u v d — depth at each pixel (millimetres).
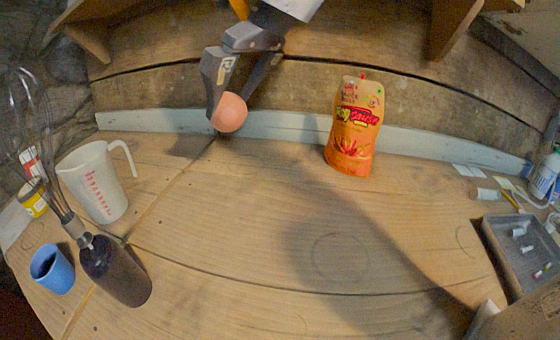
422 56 341
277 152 459
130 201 296
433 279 176
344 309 166
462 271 171
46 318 77
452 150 421
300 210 300
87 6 224
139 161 414
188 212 287
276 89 468
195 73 474
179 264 210
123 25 401
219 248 235
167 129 559
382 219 278
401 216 280
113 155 439
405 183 359
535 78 196
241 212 293
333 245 242
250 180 364
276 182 361
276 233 261
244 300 178
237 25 154
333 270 210
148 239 234
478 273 157
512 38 179
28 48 206
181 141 508
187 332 139
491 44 238
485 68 285
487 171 402
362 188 347
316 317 161
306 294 185
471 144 393
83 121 558
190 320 151
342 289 187
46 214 222
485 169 413
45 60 295
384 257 219
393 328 136
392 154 468
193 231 256
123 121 574
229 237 252
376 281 191
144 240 232
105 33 398
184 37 420
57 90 389
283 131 499
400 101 419
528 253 129
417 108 416
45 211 228
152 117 544
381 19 323
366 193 334
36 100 310
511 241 171
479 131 387
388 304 163
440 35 261
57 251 131
